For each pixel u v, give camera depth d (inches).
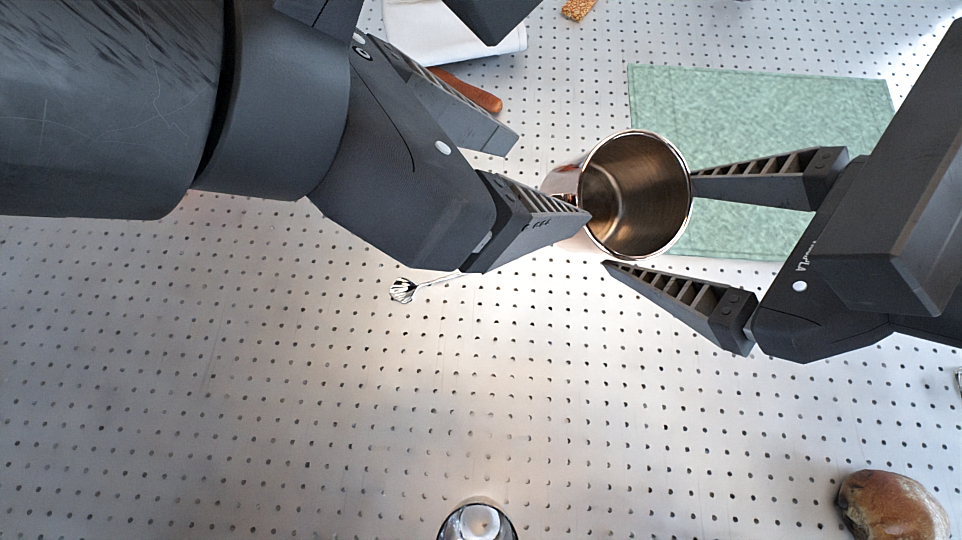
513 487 21.10
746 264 25.27
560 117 29.13
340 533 20.42
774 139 28.24
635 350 23.48
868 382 23.02
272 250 25.67
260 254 25.57
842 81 29.97
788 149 27.95
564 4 32.96
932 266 5.09
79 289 24.82
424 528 20.48
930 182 5.13
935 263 5.10
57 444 22.02
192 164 3.67
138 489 21.11
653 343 23.62
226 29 3.94
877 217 5.36
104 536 20.40
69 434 22.02
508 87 30.07
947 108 5.66
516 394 22.67
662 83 29.95
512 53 31.19
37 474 21.36
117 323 24.09
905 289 5.13
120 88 3.03
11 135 2.82
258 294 24.68
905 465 21.41
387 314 24.24
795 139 28.23
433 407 22.45
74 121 2.97
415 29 28.59
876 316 7.49
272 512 20.74
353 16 4.55
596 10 32.72
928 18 32.34
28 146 2.92
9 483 21.22
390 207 5.09
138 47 3.01
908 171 5.47
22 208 3.41
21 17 2.57
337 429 22.07
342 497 20.96
